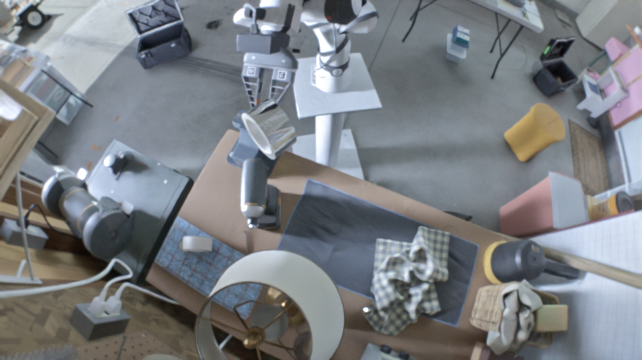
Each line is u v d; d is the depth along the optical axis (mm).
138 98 2009
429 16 2521
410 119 1914
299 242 733
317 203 779
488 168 1761
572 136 1913
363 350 614
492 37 2450
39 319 275
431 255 688
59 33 2663
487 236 737
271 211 696
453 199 1663
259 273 305
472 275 688
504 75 2188
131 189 829
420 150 1808
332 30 763
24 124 267
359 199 785
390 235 742
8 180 258
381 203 782
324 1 442
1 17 2337
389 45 2259
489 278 674
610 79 1810
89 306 367
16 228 403
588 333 426
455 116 1942
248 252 715
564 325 449
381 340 624
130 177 848
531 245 566
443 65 2181
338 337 363
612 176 1700
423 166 1758
